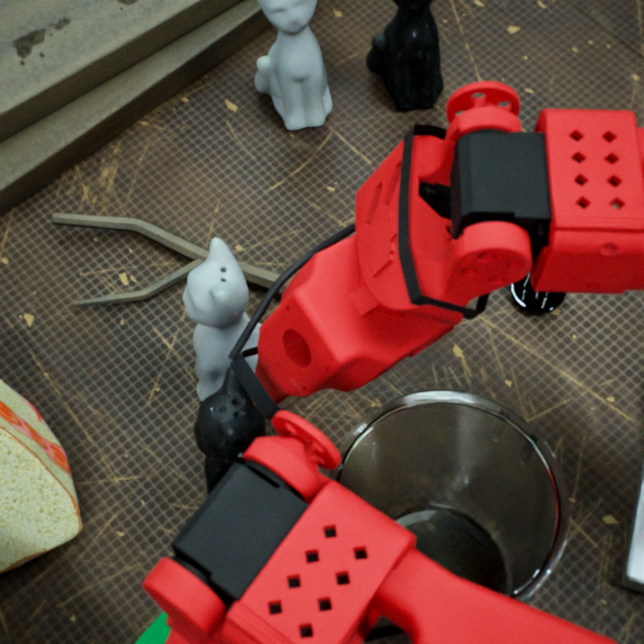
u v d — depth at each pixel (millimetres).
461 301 362
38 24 697
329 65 730
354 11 750
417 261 366
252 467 322
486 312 639
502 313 638
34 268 666
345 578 303
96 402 623
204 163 697
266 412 424
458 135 363
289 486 319
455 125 362
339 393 619
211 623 305
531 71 719
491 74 720
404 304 369
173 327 643
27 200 690
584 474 591
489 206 340
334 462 328
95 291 657
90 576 577
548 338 629
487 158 348
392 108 711
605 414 606
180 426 614
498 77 719
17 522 558
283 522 309
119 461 606
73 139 684
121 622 565
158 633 448
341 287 401
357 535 303
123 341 640
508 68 722
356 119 708
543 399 612
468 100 368
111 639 561
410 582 306
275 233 670
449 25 741
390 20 745
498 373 620
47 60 683
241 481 315
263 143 703
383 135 701
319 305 393
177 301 651
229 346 570
